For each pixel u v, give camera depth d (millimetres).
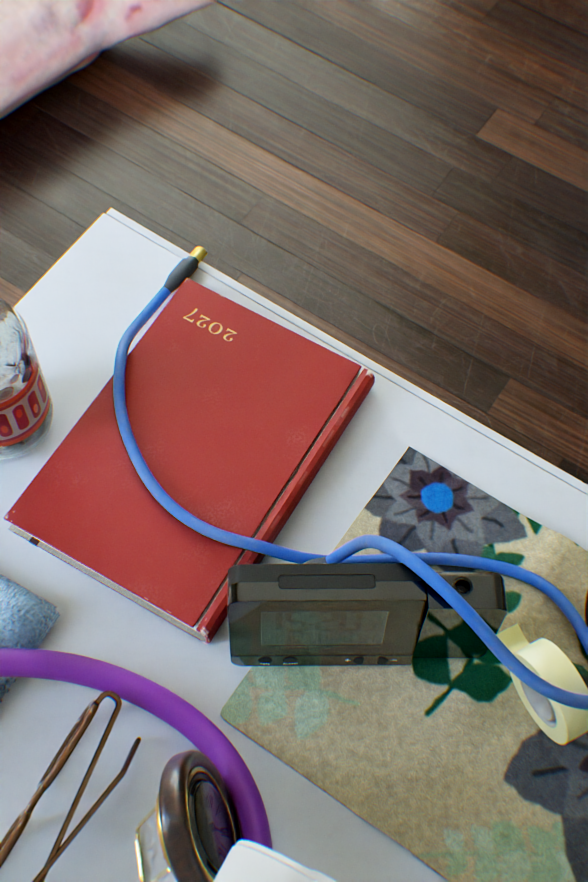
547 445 1643
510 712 699
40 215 1815
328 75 1955
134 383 782
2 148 1874
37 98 1922
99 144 1881
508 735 692
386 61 1970
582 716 655
